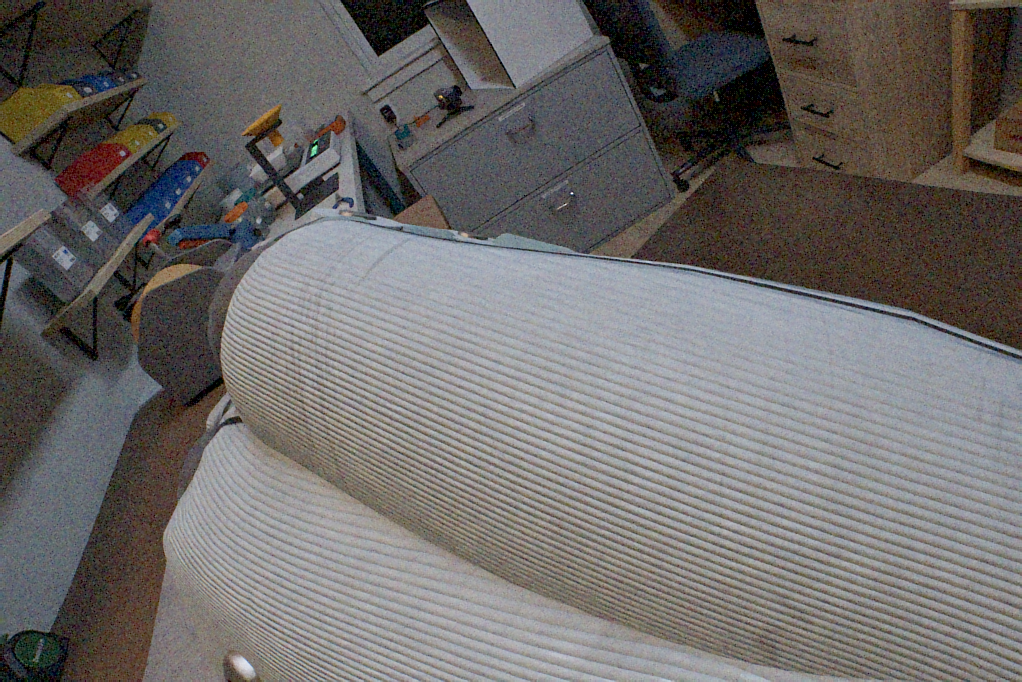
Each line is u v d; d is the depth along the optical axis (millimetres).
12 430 760
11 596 635
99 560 700
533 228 2165
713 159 2337
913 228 997
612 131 2040
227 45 1909
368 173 2279
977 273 857
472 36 2082
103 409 972
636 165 2142
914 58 1428
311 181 1416
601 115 1995
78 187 1178
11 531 678
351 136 1761
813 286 1036
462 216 2057
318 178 1418
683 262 1272
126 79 1438
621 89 1961
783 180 1297
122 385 1061
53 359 912
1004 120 1377
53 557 711
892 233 1017
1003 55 1545
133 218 1259
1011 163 1388
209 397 873
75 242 1018
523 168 2024
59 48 1496
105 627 580
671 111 2593
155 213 1273
